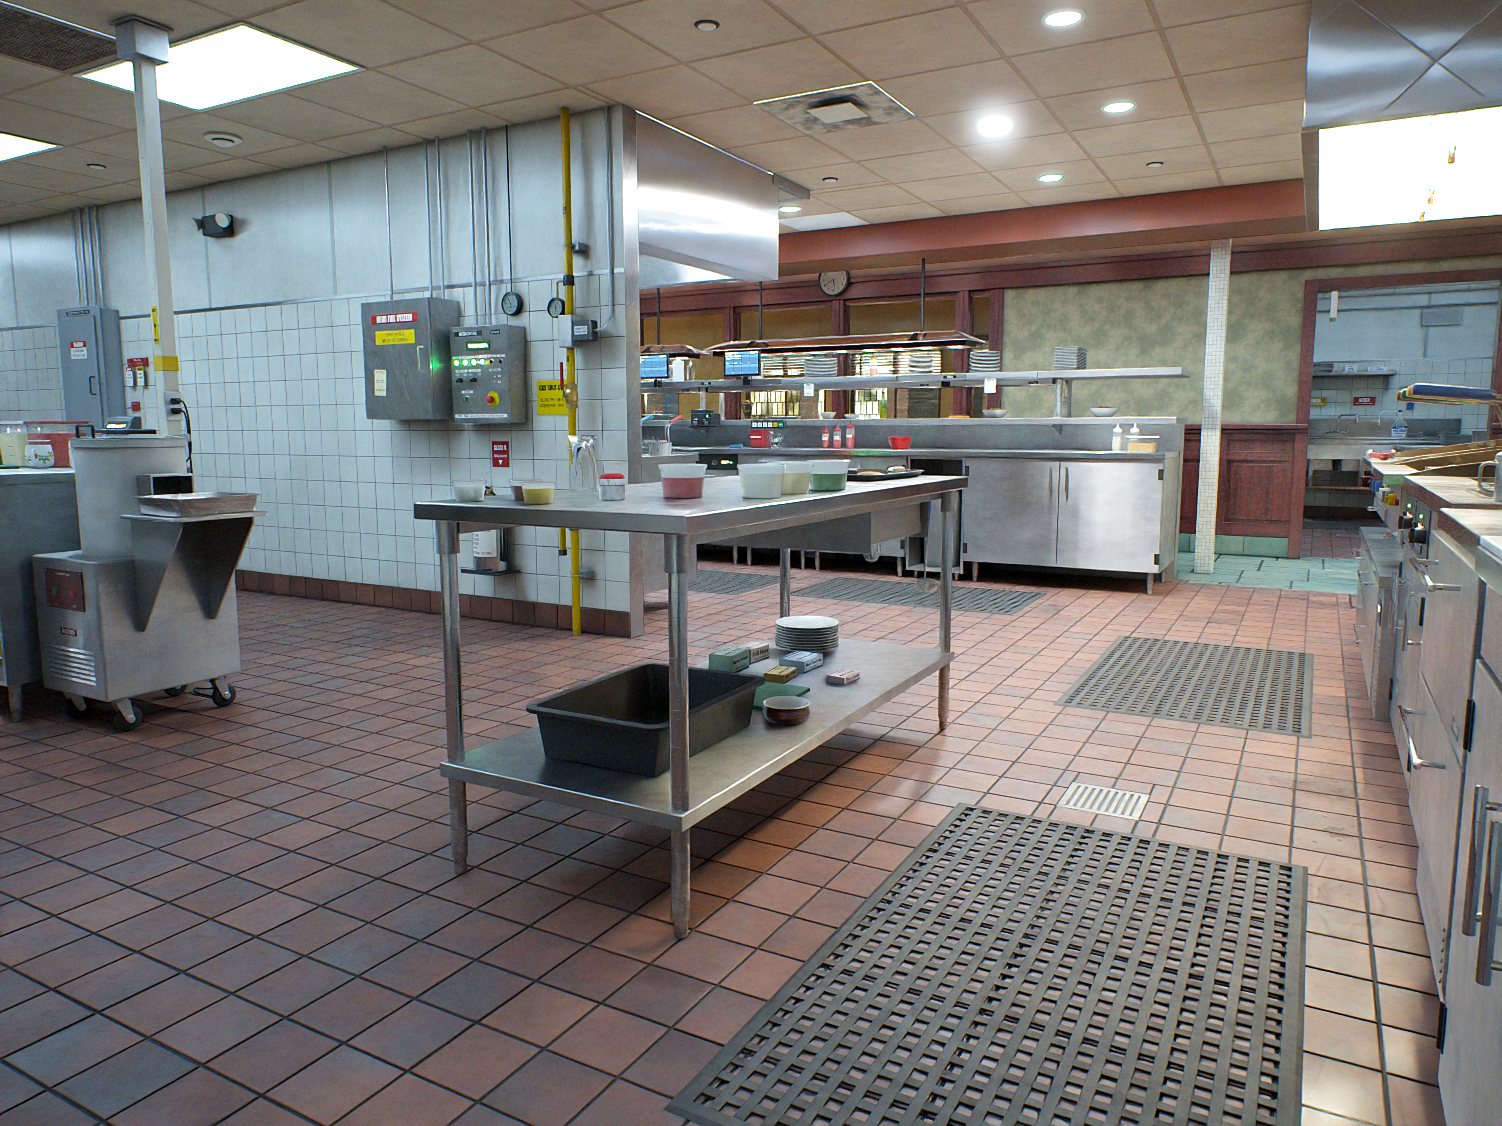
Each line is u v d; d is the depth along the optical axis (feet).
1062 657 15.429
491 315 17.441
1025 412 30.229
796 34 13.051
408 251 18.449
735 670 10.590
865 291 32.154
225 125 16.944
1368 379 38.442
